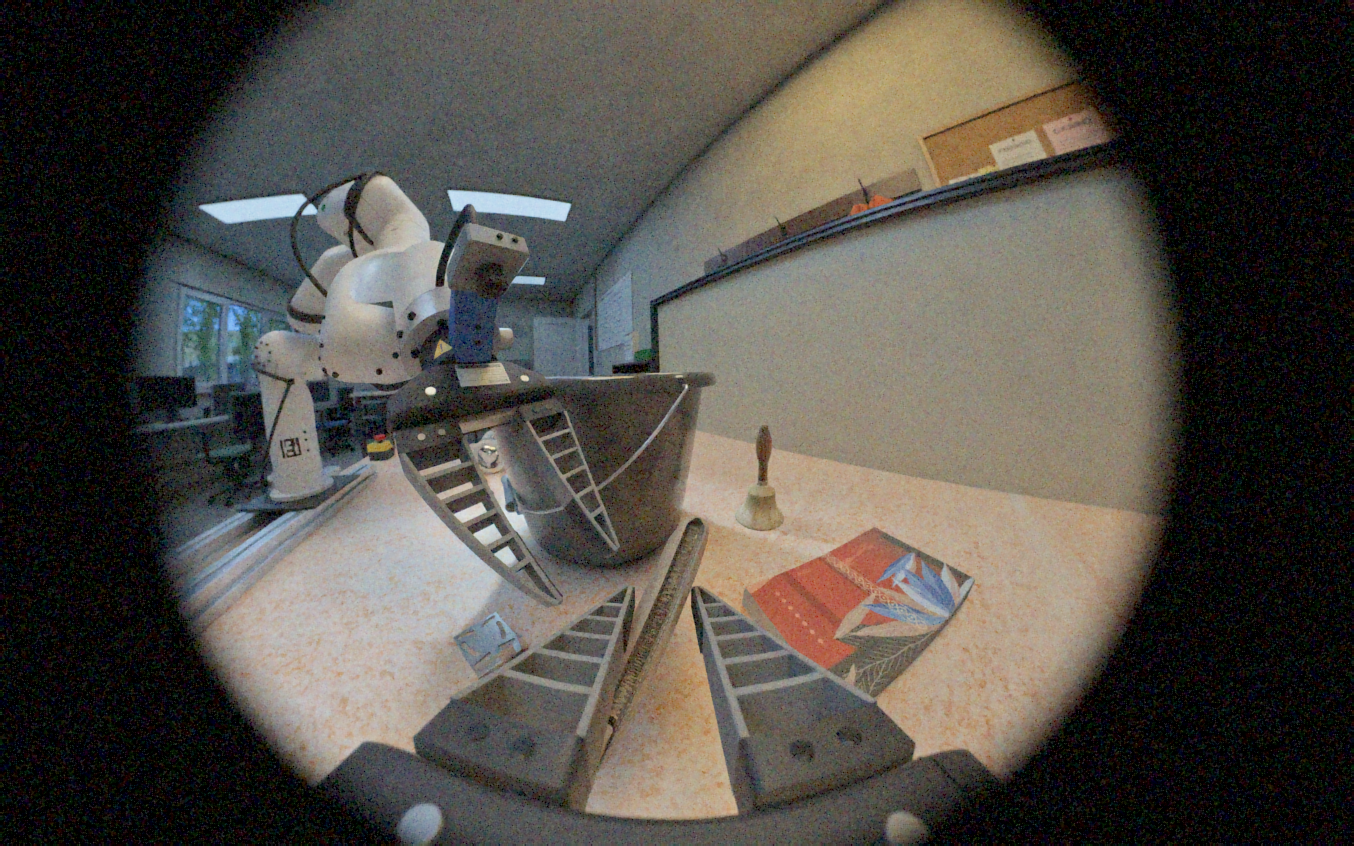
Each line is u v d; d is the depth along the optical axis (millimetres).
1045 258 151
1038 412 187
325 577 135
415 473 80
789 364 672
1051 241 136
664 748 77
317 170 718
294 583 104
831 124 735
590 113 1135
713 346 933
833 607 154
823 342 580
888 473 434
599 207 2235
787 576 207
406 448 84
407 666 95
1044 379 178
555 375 4555
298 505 186
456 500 87
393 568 196
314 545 169
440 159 1182
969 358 297
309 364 253
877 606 138
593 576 256
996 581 109
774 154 1040
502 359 4727
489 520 95
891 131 541
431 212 1722
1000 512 192
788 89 840
